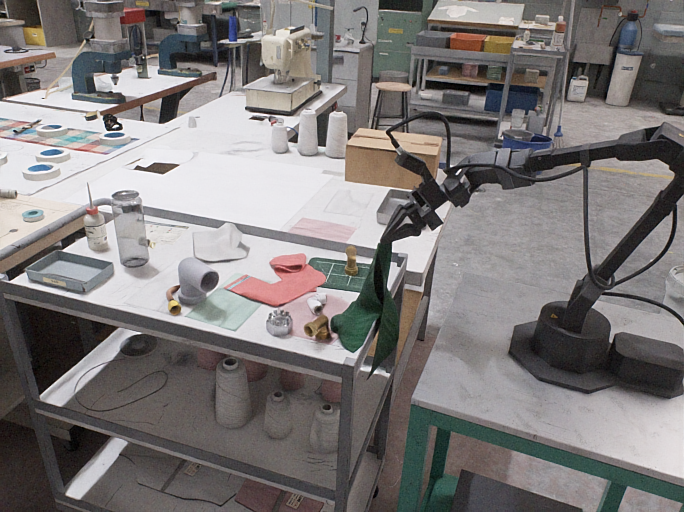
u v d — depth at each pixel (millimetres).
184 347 1583
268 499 1527
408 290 2342
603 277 975
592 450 878
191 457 1251
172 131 2366
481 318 1186
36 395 1358
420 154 1830
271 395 1280
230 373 1254
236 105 2855
